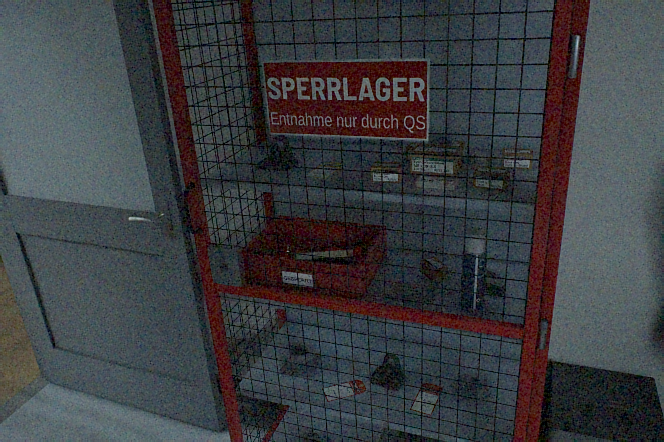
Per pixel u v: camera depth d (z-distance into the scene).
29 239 2.362
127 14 1.703
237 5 1.793
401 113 1.231
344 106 1.272
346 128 1.292
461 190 1.380
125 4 1.692
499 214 1.747
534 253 1.245
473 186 1.391
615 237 1.664
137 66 1.767
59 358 2.613
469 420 1.685
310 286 1.528
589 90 1.530
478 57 1.582
